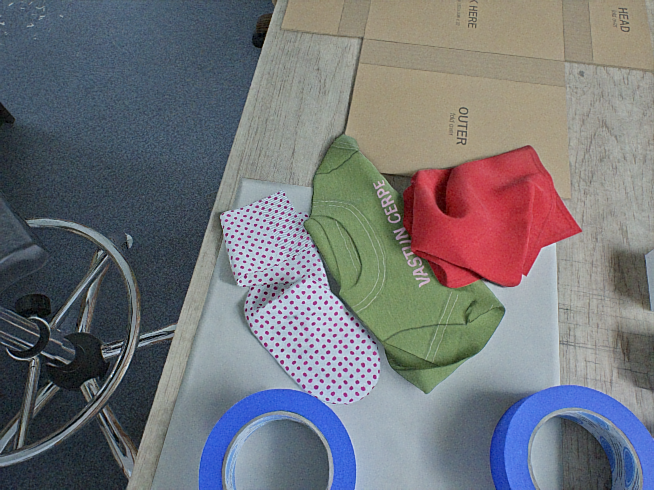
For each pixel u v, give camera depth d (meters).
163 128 1.648
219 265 0.473
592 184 0.507
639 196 0.500
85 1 1.916
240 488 0.391
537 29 0.598
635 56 0.577
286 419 0.406
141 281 1.415
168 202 1.525
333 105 0.555
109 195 1.539
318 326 0.442
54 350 1.030
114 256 1.009
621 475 0.379
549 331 0.442
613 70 0.572
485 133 0.532
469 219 0.442
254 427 0.396
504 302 0.454
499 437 0.384
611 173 0.512
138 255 1.450
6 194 1.545
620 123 0.539
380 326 0.433
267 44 0.597
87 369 1.160
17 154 1.610
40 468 1.208
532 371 0.427
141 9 1.893
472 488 0.389
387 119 0.542
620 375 0.425
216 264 0.474
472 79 0.565
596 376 0.425
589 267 0.468
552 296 0.456
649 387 0.420
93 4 1.908
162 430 0.410
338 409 0.416
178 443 0.406
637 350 0.434
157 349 1.330
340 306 0.445
